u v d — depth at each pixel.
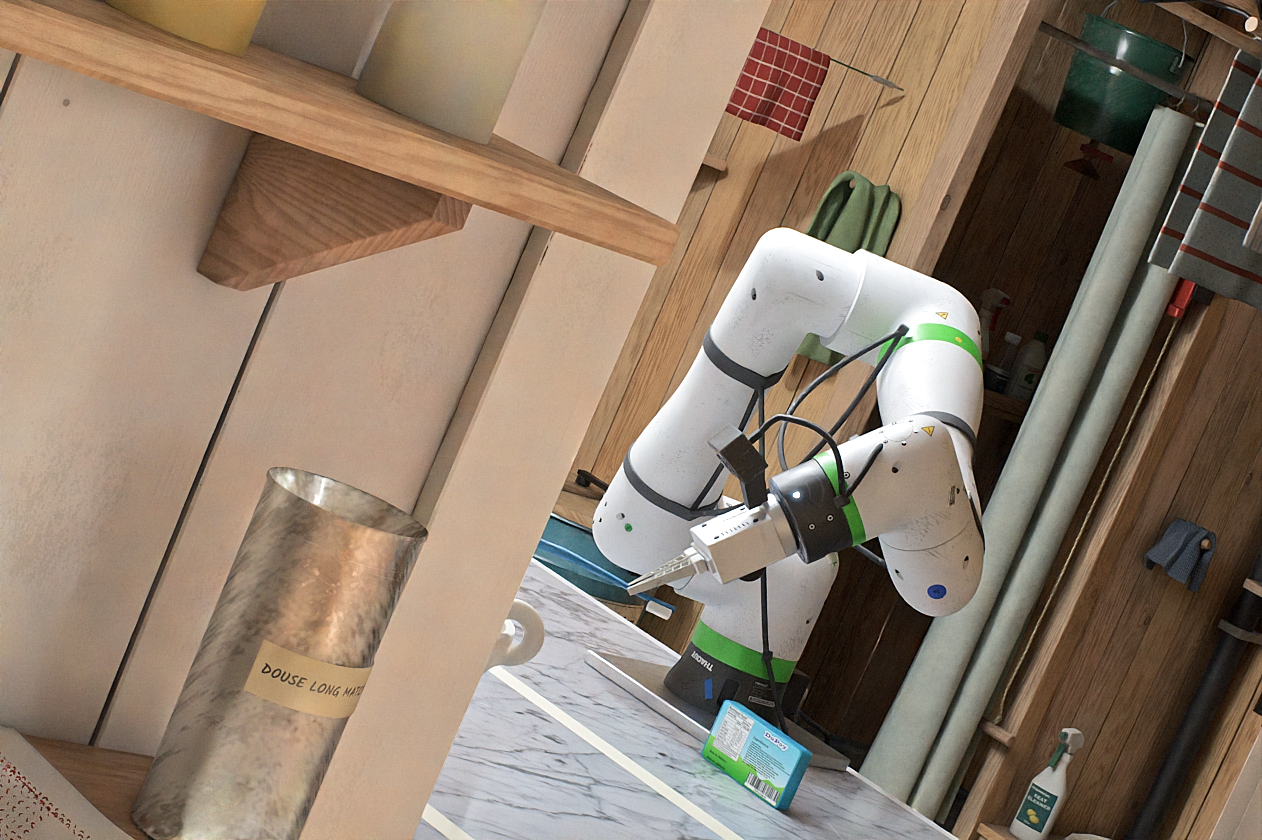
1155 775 6.434
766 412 5.695
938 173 5.484
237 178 1.400
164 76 1.151
